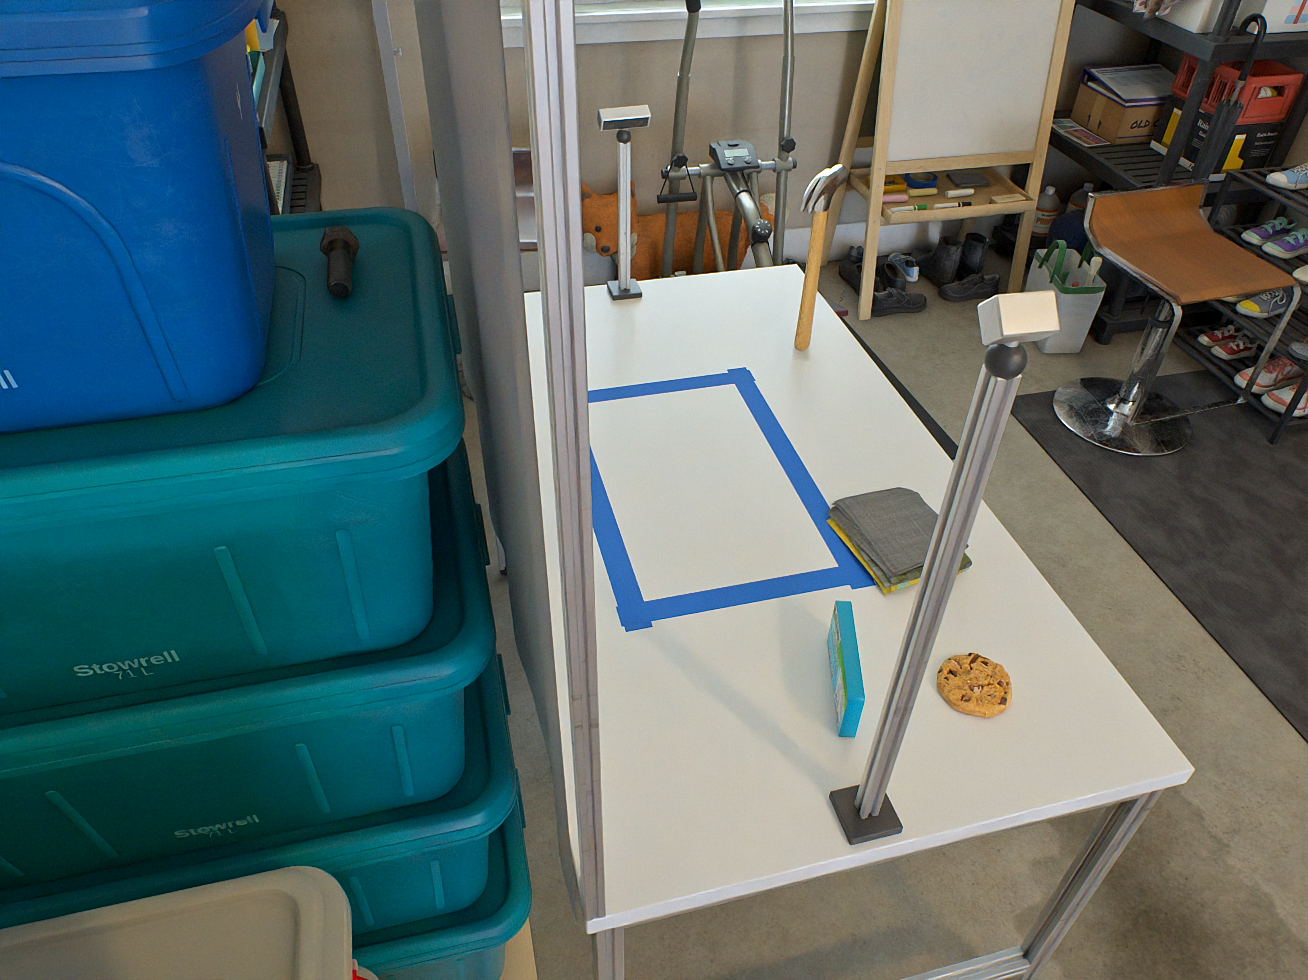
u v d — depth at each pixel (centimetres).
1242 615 223.5
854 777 104.8
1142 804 111.8
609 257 334.3
